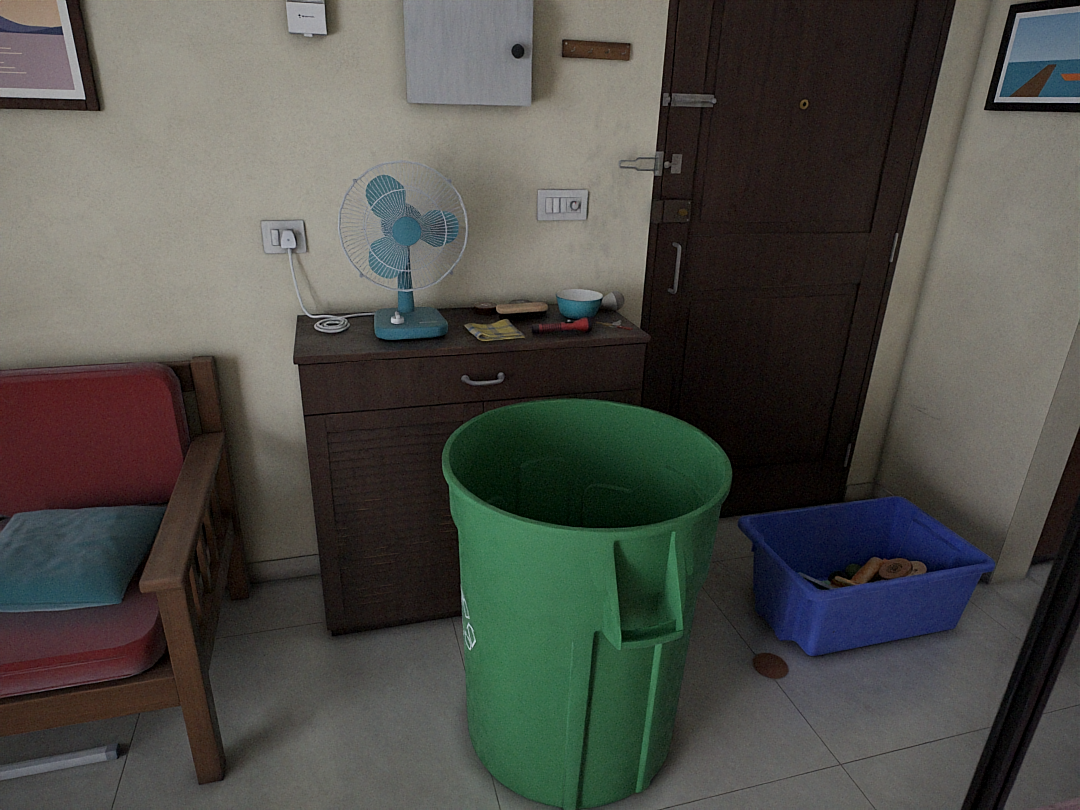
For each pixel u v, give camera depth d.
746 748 1.794
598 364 1.956
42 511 1.763
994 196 2.314
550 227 2.156
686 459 1.720
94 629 1.530
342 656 2.046
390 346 1.807
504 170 2.054
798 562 2.395
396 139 1.943
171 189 1.842
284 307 2.034
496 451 1.784
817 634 2.047
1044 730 1.875
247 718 1.833
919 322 2.655
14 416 1.791
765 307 2.481
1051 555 2.585
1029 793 1.698
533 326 1.932
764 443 2.716
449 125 1.967
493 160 2.035
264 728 1.806
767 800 1.660
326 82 1.845
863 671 2.053
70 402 1.815
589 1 1.942
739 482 2.753
